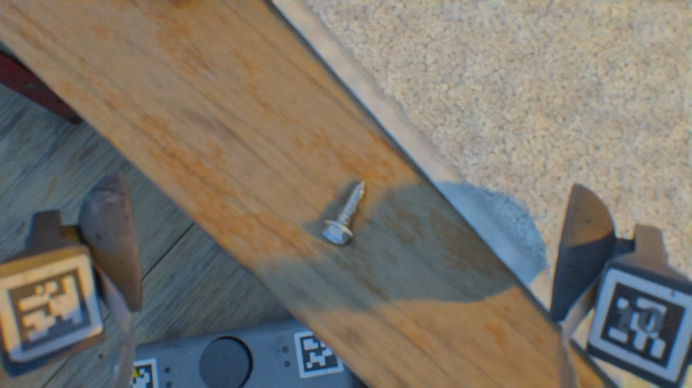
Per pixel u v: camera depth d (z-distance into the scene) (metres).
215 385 0.696
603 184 0.173
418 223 0.178
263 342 0.718
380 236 0.178
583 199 0.134
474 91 0.183
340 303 0.175
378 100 0.185
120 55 0.199
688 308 0.102
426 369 0.169
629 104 0.178
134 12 0.203
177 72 0.196
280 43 0.196
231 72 0.195
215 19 0.200
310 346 0.713
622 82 0.180
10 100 1.000
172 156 0.189
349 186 0.183
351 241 0.179
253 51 0.196
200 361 0.703
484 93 0.182
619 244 0.136
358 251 0.178
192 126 0.191
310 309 0.175
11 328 0.103
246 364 0.698
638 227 0.133
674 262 0.167
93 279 0.114
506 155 0.178
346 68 0.188
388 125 0.183
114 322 0.899
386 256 0.177
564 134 0.178
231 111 0.192
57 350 0.109
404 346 0.170
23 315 0.104
